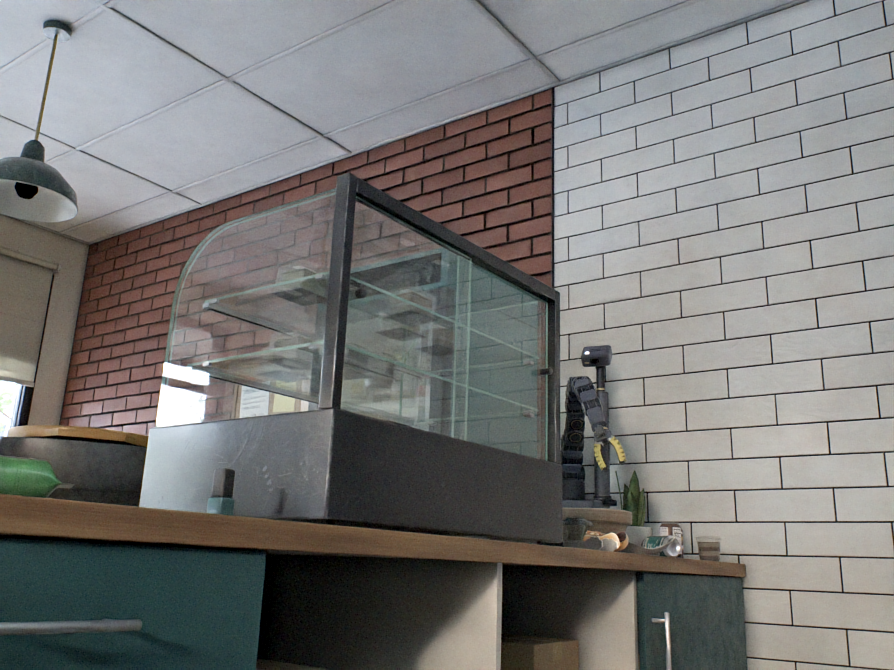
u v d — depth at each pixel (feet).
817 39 9.841
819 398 8.830
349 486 4.672
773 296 9.386
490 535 5.730
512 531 5.941
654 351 10.070
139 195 16.173
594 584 7.026
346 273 4.933
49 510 2.945
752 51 10.300
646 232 10.537
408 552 4.471
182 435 5.402
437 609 5.481
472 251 6.071
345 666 5.807
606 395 9.572
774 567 8.677
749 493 9.007
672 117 10.733
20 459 3.281
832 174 9.341
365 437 4.835
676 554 7.967
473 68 11.682
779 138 9.812
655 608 6.957
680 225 10.284
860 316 8.793
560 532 6.483
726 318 9.644
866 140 9.213
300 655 6.072
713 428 9.418
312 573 6.201
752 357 9.357
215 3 10.537
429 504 5.225
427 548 4.604
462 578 5.428
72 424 17.331
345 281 4.916
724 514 9.106
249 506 4.865
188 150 14.337
